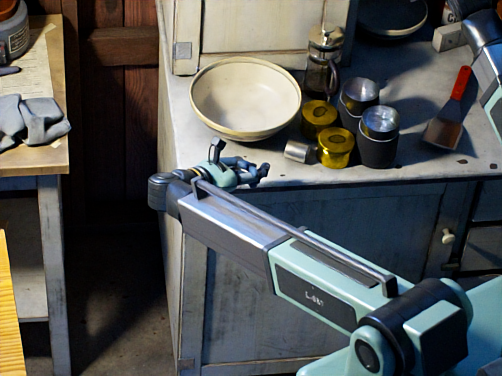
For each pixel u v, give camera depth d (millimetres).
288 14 2693
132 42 3159
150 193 2334
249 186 2469
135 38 3151
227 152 2629
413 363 1796
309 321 3005
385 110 2604
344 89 2659
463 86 2782
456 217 2793
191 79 2779
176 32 2680
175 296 3010
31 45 2897
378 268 1925
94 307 3399
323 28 2644
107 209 3596
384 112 2609
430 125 2698
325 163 2610
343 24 2723
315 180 2592
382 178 2612
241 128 2673
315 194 2680
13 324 2116
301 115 2658
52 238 2834
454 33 2871
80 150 3338
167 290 3269
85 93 3321
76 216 3516
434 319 1784
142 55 3193
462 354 1823
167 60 2819
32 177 2697
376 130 2650
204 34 2703
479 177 2646
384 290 1847
